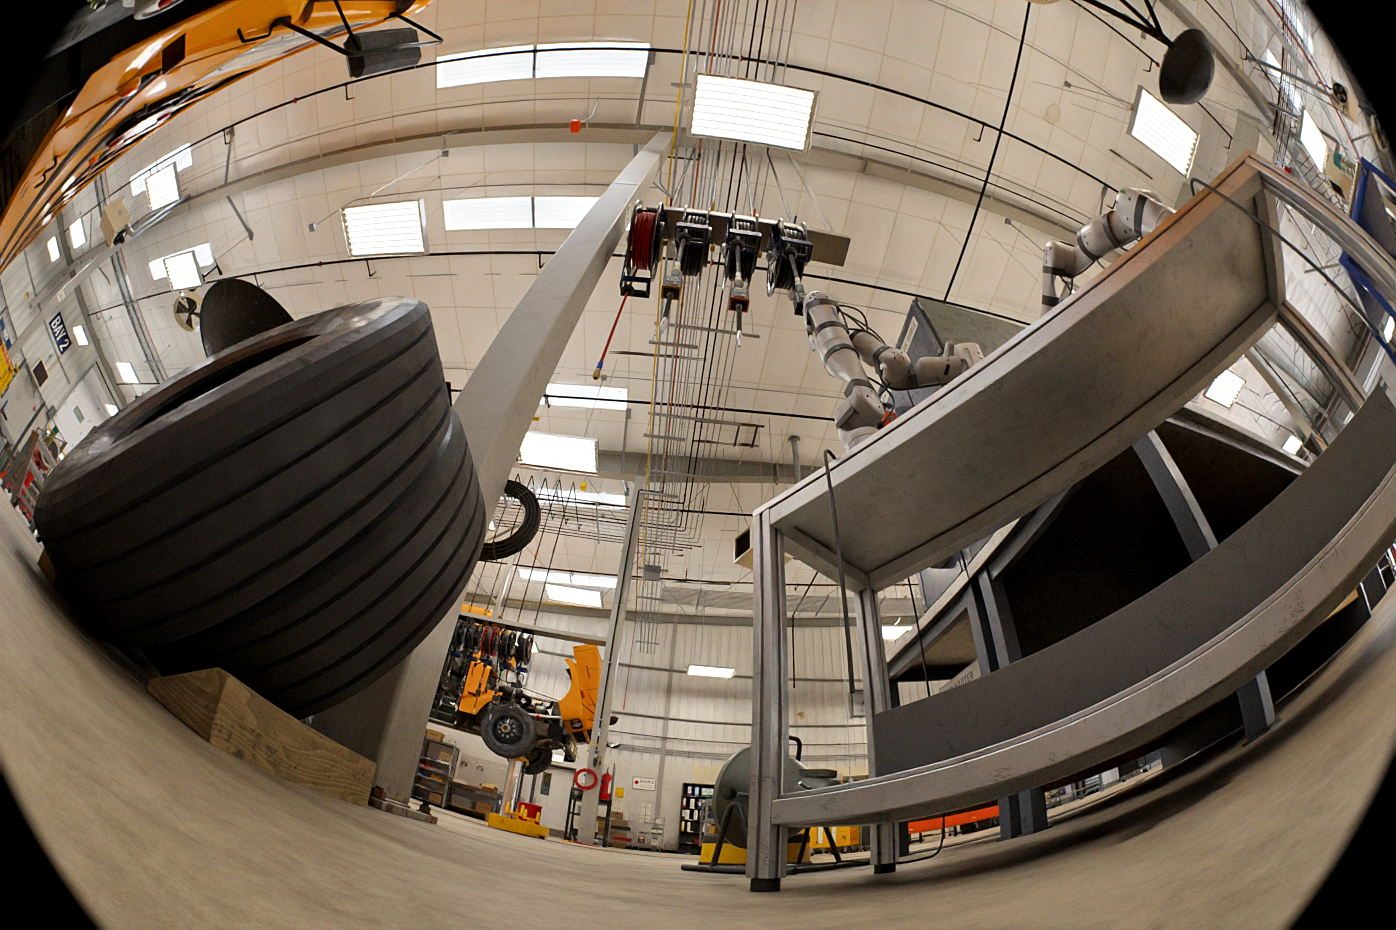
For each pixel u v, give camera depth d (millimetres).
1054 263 1056
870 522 940
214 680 333
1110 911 71
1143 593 1321
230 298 1281
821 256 3283
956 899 217
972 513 908
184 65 539
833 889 447
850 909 266
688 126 4279
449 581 848
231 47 695
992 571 1301
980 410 683
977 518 902
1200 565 330
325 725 810
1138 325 568
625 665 14273
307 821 210
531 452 7185
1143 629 362
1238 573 280
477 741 11850
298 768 436
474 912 155
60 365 5118
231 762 262
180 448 340
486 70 5222
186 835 55
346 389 548
